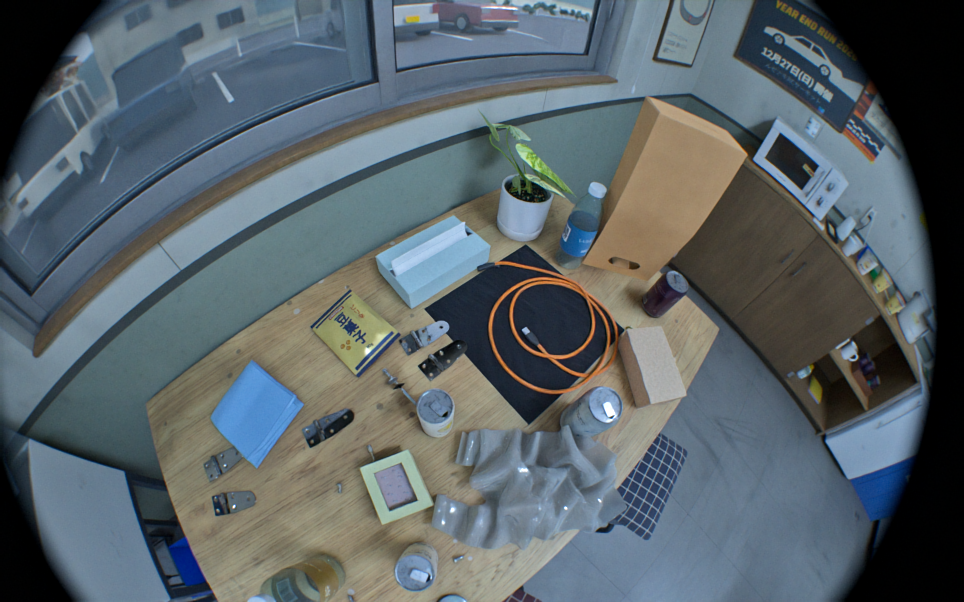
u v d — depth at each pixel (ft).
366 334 1.837
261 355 1.817
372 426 1.641
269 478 1.432
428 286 1.988
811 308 3.169
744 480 3.387
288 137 1.424
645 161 1.389
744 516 3.072
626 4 1.872
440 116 1.830
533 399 1.755
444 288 2.140
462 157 2.249
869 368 2.507
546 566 3.010
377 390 1.751
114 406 1.352
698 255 4.811
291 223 1.697
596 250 2.124
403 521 1.386
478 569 1.267
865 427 2.432
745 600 2.284
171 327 1.475
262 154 1.410
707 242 4.520
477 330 1.978
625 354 1.852
